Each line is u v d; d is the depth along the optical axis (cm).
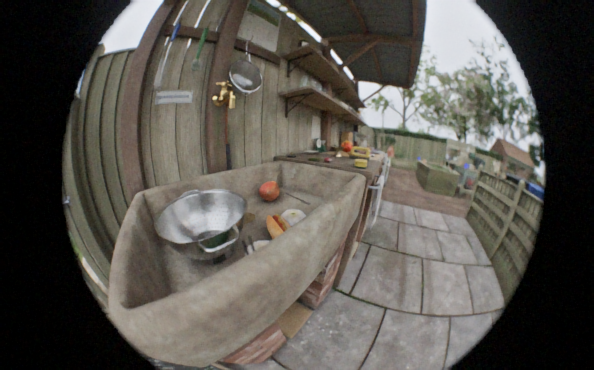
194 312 5.3
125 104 13.3
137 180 22.9
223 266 23.5
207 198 34.7
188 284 15.6
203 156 50.4
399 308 47.8
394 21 46.7
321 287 50.2
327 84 113.9
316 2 50.3
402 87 154.3
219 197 35.9
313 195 65.7
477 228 77.5
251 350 14.6
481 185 87.6
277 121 83.0
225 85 38.9
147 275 8.2
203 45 32.6
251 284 10.7
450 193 213.4
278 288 14.4
